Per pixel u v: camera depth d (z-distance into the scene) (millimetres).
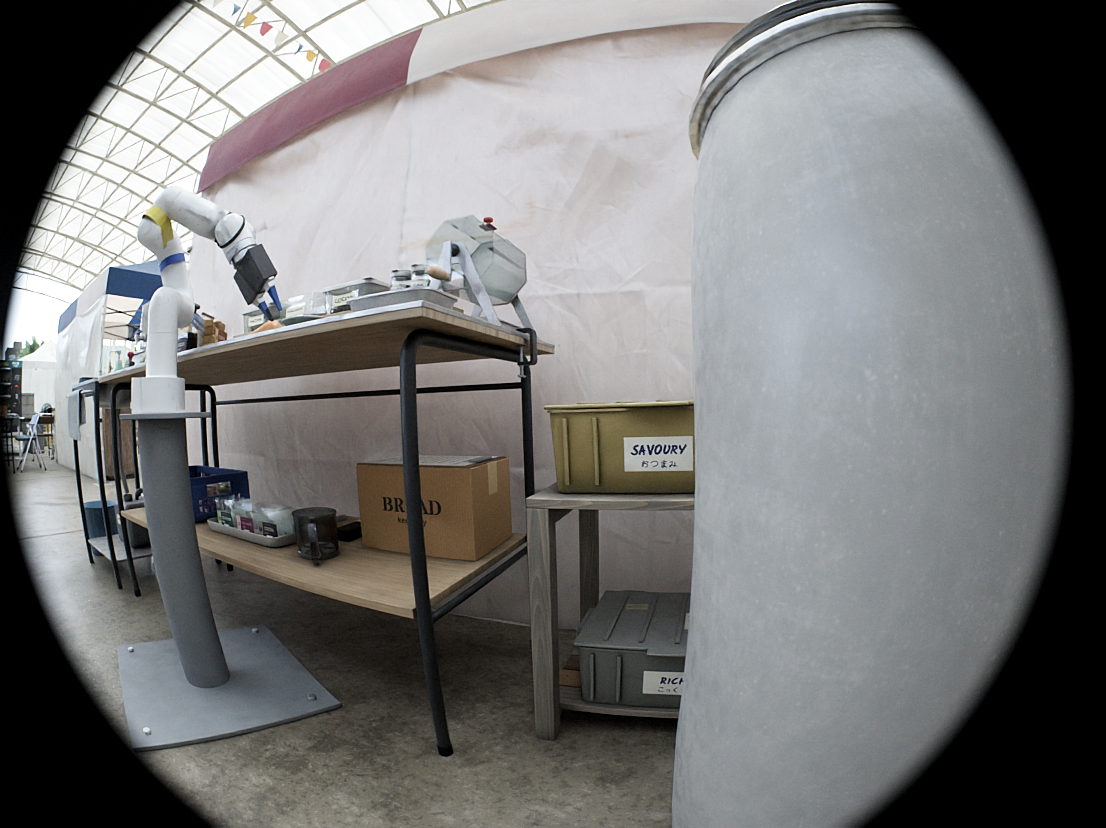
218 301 1889
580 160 1298
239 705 736
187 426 1965
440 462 1071
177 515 790
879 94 185
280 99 1781
